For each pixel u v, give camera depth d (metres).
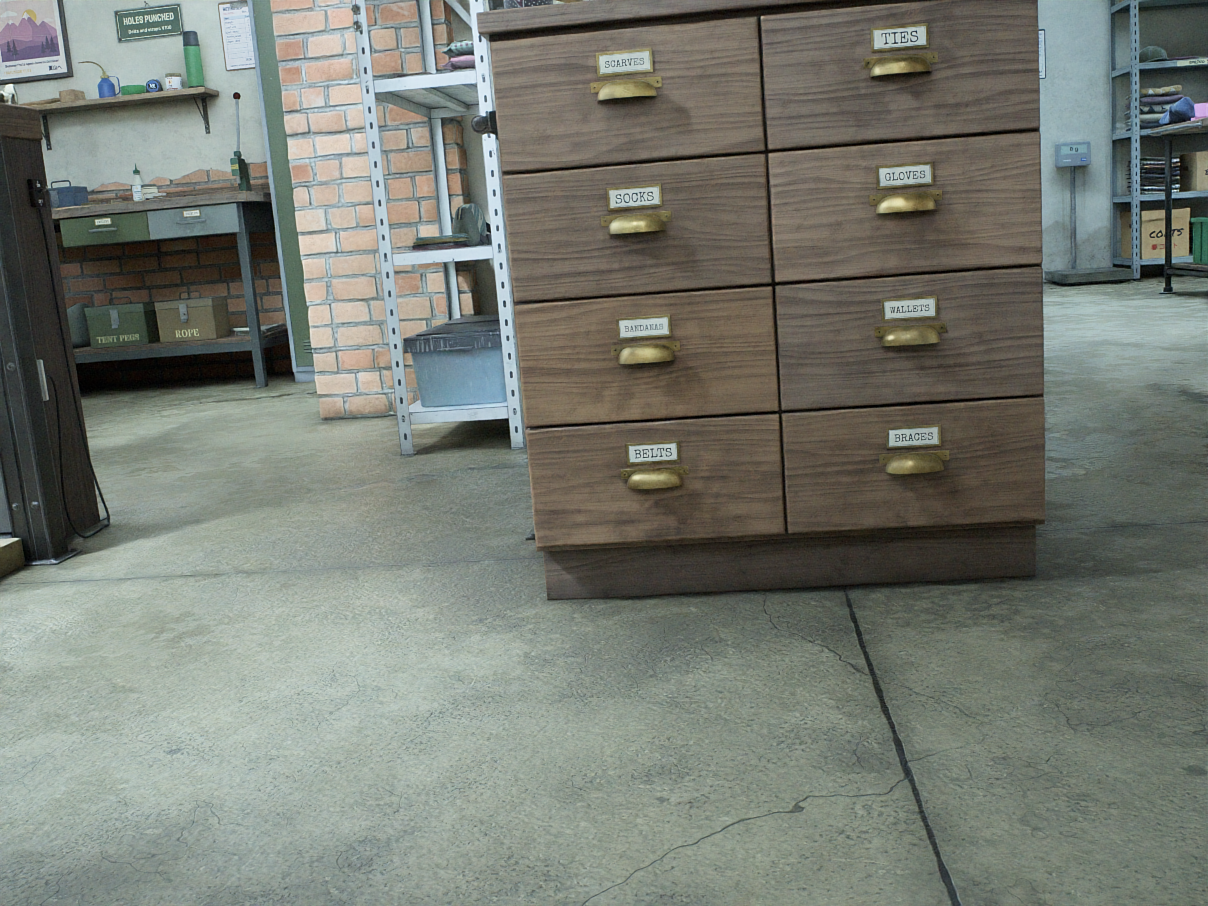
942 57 1.603
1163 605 1.615
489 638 1.709
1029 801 1.120
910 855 1.044
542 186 1.686
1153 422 2.882
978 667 1.455
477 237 3.469
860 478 1.726
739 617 1.713
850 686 1.430
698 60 1.633
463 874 1.074
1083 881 0.980
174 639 1.817
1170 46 7.554
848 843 1.073
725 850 1.079
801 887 1.009
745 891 1.010
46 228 2.559
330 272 3.967
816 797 1.164
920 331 1.659
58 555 2.384
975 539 1.784
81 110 5.658
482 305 4.060
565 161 1.677
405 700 1.500
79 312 5.470
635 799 1.191
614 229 1.672
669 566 1.836
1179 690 1.337
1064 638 1.526
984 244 1.646
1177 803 1.091
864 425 1.711
